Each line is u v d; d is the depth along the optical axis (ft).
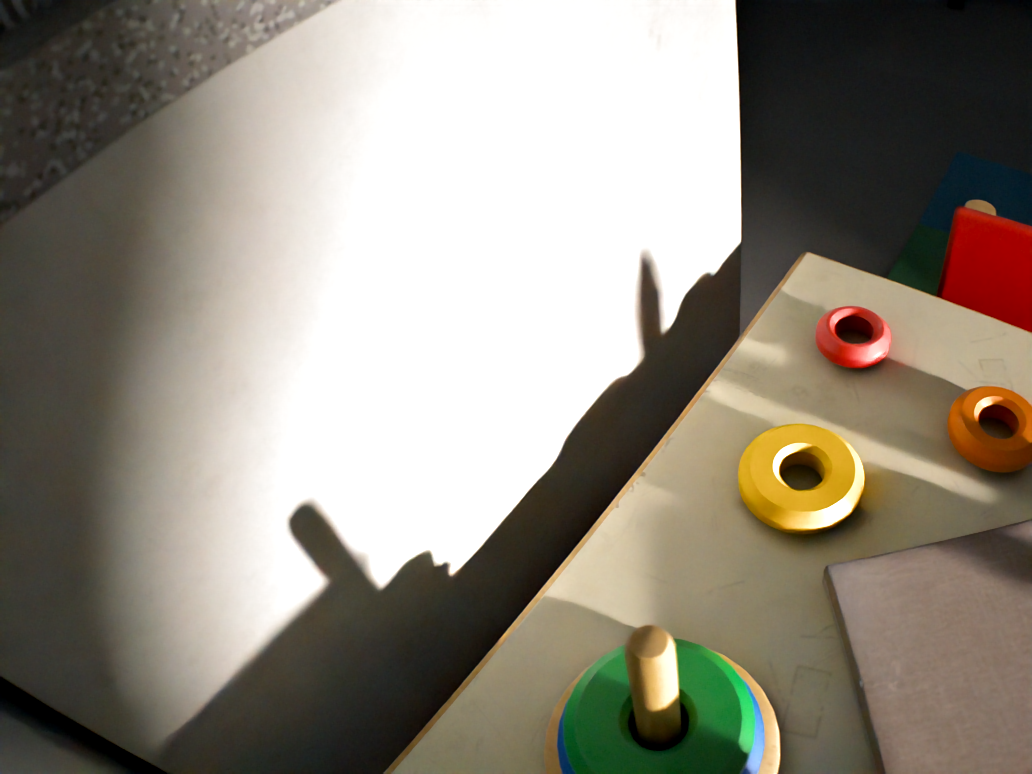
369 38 0.976
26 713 0.957
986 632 1.234
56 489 0.854
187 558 1.059
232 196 0.913
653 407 2.142
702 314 2.174
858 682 1.247
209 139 0.857
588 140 1.444
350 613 1.413
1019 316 1.985
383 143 1.068
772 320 1.933
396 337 1.241
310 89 0.939
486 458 1.579
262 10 0.840
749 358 1.864
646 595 1.505
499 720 1.384
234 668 1.215
